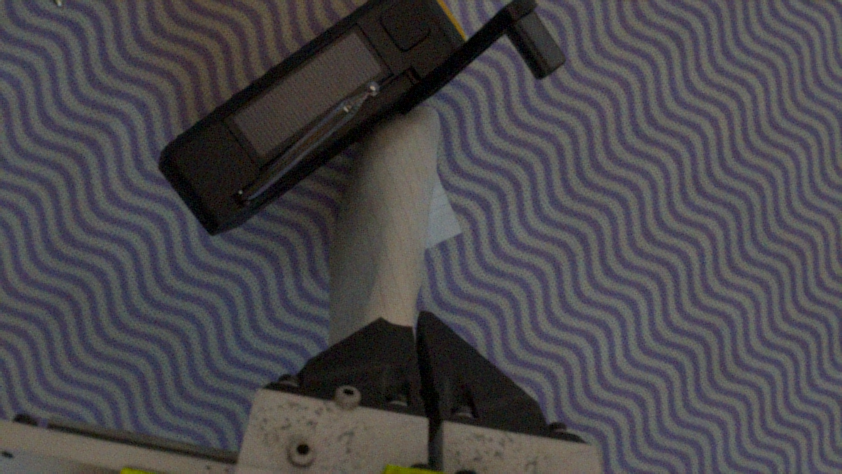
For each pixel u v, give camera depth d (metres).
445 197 0.365
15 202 0.331
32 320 0.338
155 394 0.352
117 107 0.335
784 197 0.399
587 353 0.388
